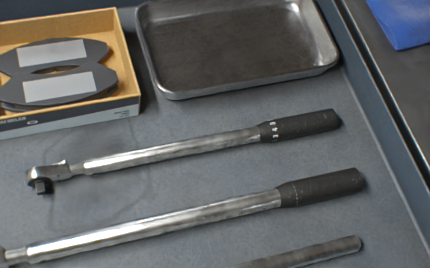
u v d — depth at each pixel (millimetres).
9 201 684
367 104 802
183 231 696
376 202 750
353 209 741
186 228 698
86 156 726
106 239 650
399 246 725
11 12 791
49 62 762
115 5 837
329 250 689
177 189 721
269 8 870
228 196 726
